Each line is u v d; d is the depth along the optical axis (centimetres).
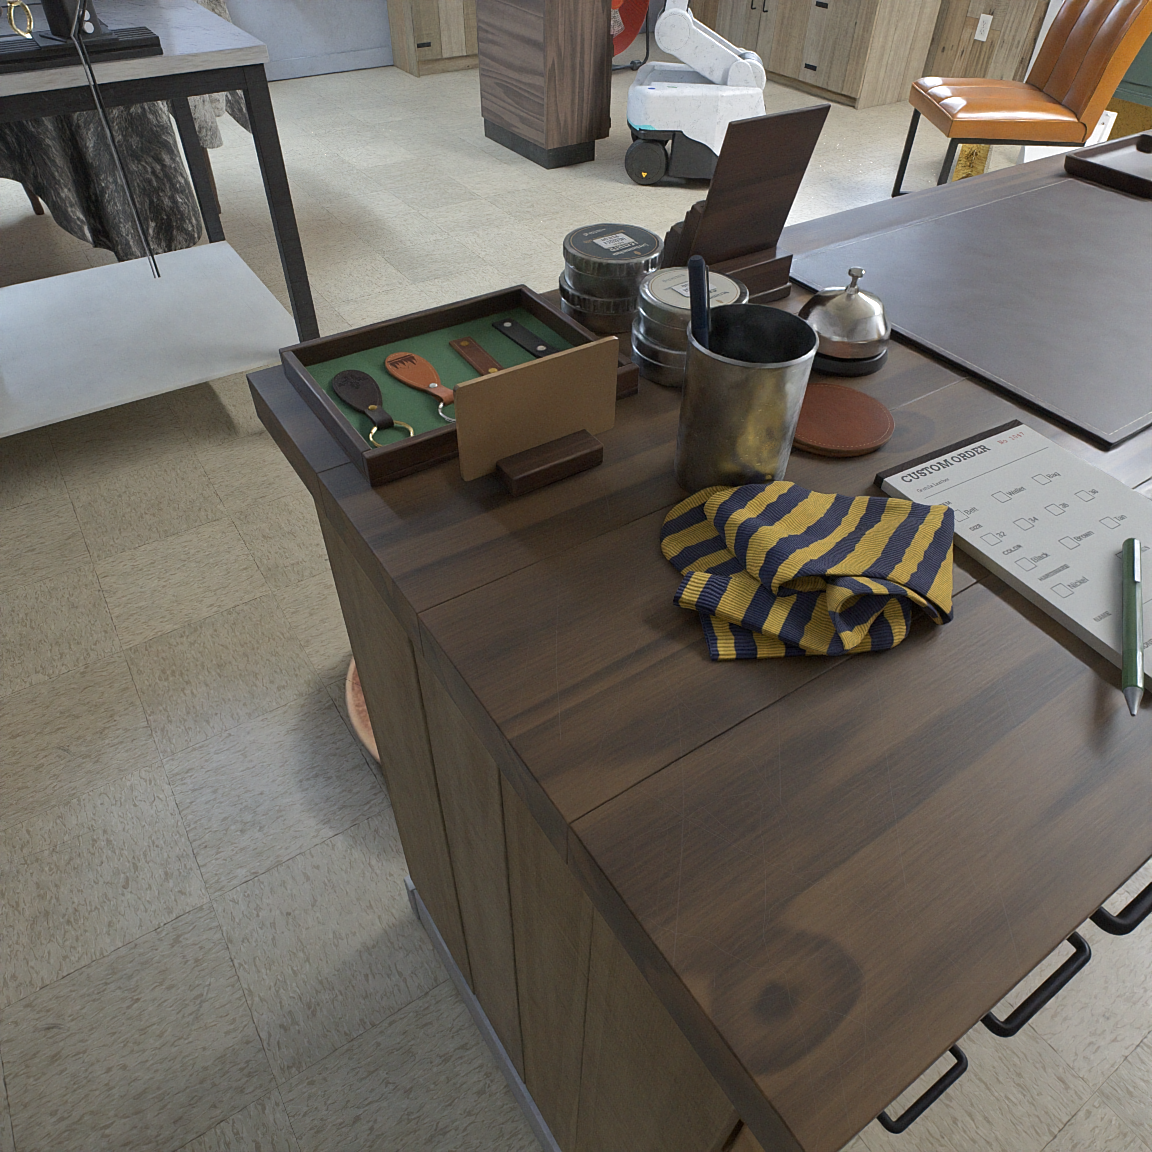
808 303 66.7
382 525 51.9
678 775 39.1
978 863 36.0
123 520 193.3
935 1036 30.9
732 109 340.7
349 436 54.8
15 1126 105.5
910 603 47.0
